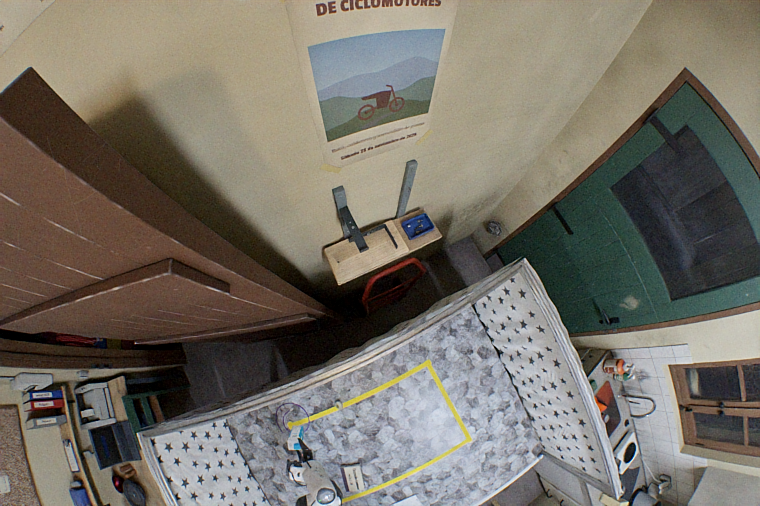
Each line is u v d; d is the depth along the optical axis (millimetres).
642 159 530
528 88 506
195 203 397
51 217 69
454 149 678
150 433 458
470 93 465
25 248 67
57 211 69
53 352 500
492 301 1044
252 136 345
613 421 793
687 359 421
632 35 305
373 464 920
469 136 641
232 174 393
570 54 396
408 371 1119
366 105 398
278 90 294
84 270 135
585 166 830
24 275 86
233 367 1732
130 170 108
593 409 494
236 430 959
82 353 702
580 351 1184
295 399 1054
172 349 1746
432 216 1167
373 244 864
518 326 882
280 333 1340
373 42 279
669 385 517
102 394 834
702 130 239
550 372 733
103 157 82
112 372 959
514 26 298
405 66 343
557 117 733
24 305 123
